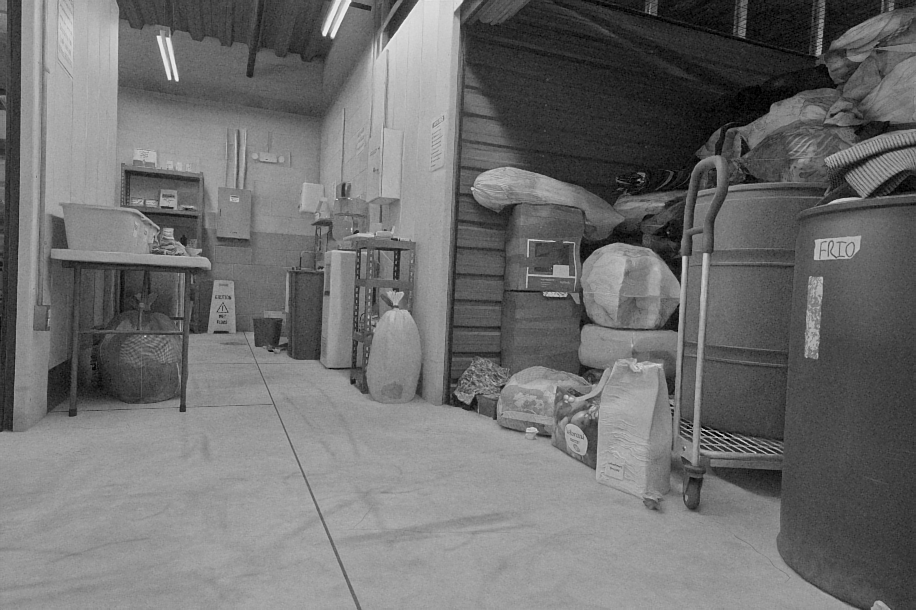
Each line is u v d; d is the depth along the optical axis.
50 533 1.474
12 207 2.371
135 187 6.635
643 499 1.898
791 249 1.957
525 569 1.384
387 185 3.947
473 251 3.414
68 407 2.812
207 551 1.405
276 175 7.186
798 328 1.479
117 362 2.888
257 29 5.633
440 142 3.259
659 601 1.273
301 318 4.805
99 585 1.240
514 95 3.457
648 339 2.694
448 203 3.189
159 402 2.998
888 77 2.594
